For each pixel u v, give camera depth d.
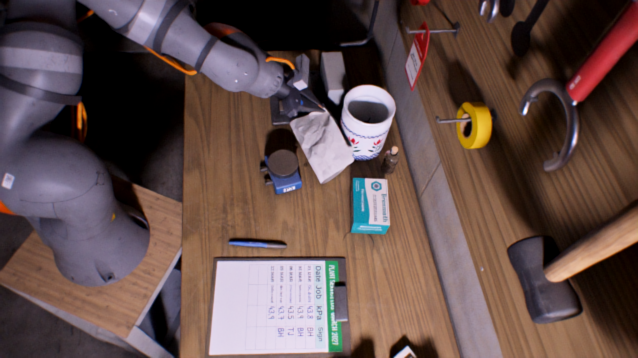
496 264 0.805
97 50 2.047
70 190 0.847
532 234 0.690
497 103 0.761
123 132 2.307
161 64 2.564
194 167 1.205
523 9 0.670
